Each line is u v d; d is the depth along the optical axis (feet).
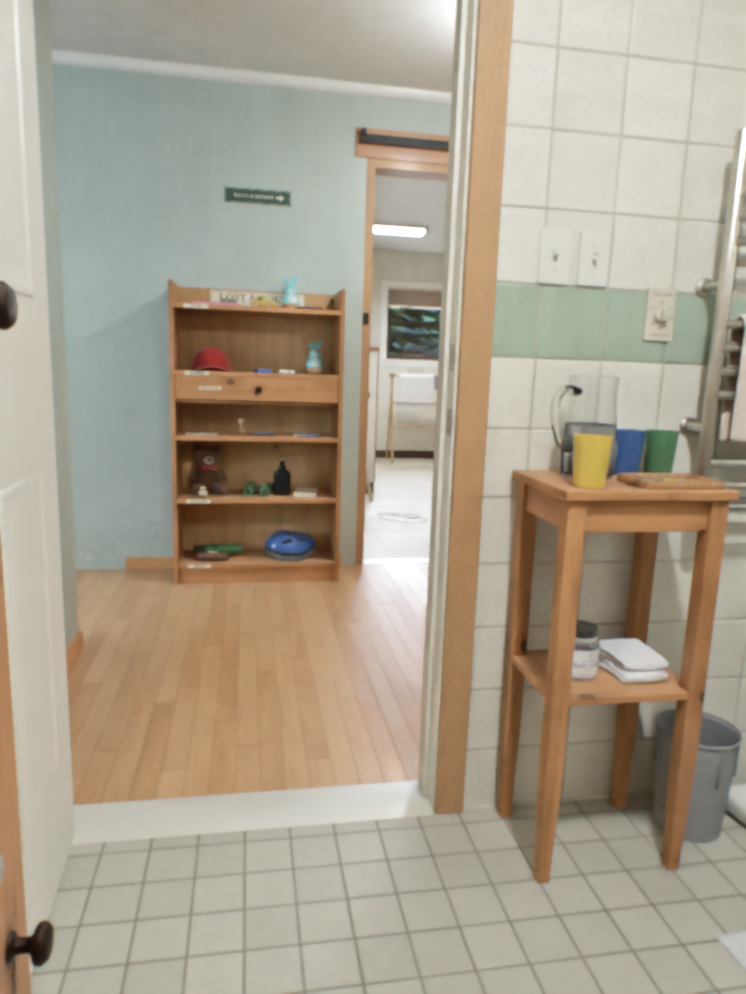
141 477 11.731
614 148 4.892
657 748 5.513
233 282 11.413
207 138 10.950
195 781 5.916
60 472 7.782
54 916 4.427
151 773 6.011
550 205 4.888
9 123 3.594
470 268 4.814
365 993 3.960
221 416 11.738
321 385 11.007
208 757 6.286
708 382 5.062
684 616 5.704
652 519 4.496
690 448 5.430
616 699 4.674
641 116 4.885
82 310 11.093
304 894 4.684
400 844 5.214
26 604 3.845
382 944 4.297
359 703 7.407
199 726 6.821
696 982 4.103
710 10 4.832
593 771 5.828
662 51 4.825
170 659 8.348
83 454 11.500
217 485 11.396
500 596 5.380
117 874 4.809
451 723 5.445
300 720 7.008
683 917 4.598
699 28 4.846
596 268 5.010
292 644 8.930
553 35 4.681
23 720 3.780
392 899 4.667
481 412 5.020
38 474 4.107
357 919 4.487
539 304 5.010
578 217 4.939
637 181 4.965
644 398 5.284
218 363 10.946
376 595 11.007
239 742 6.555
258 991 3.945
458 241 4.901
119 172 10.821
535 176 4.832
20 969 1.852
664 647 5.725
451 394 5.069
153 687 7.611
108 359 11.296
